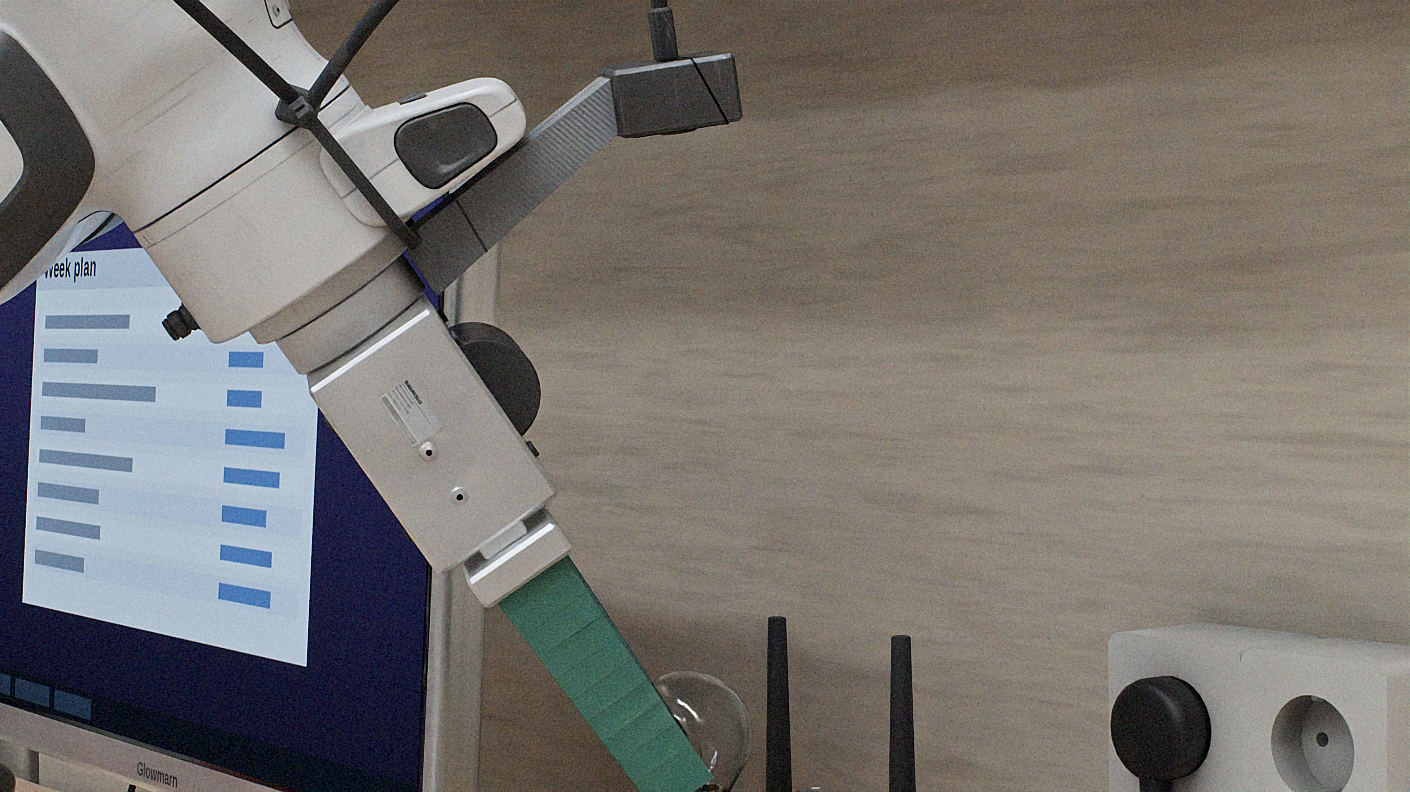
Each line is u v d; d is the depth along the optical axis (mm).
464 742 1022
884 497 1223
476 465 871
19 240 854
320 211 855
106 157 853
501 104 870
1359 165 1003
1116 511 1108
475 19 1482
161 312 1231
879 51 1216
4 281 868
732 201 1305
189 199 861
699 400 1331
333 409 861
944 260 1186
